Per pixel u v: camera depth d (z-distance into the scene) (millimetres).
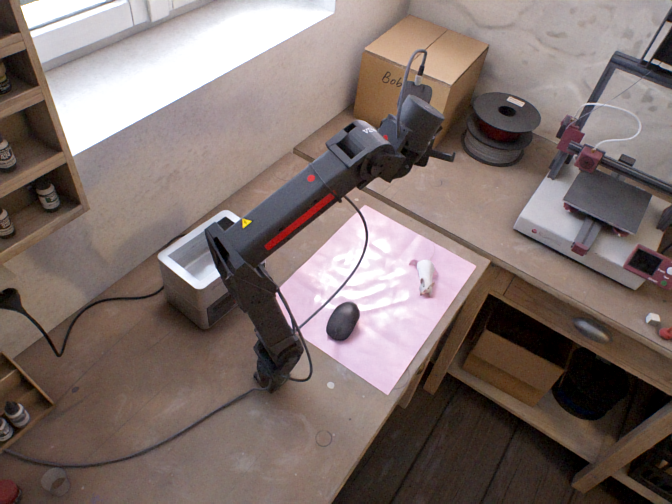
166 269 1051
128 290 1169
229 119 1236
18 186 773
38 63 706
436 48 1576
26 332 1036
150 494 906
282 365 978
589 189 1408
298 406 1038
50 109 754
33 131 824
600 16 1454
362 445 1002
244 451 970
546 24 1540
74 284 1079
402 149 774
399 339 1163
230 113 1228
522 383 1742
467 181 1550
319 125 1630
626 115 1566
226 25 1278
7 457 920
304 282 1236
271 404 1034
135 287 1177
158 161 1105
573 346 1663
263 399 1039
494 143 1568
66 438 951
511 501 1754
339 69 1560
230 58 1184
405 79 709
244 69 1191
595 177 1445
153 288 1180
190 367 1066
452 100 1545
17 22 659
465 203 1485
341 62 1549
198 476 933
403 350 1147
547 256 1385
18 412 921
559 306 1379
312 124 1589
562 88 1621
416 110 737
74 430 961
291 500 925
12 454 920
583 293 1315
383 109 1617
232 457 961
